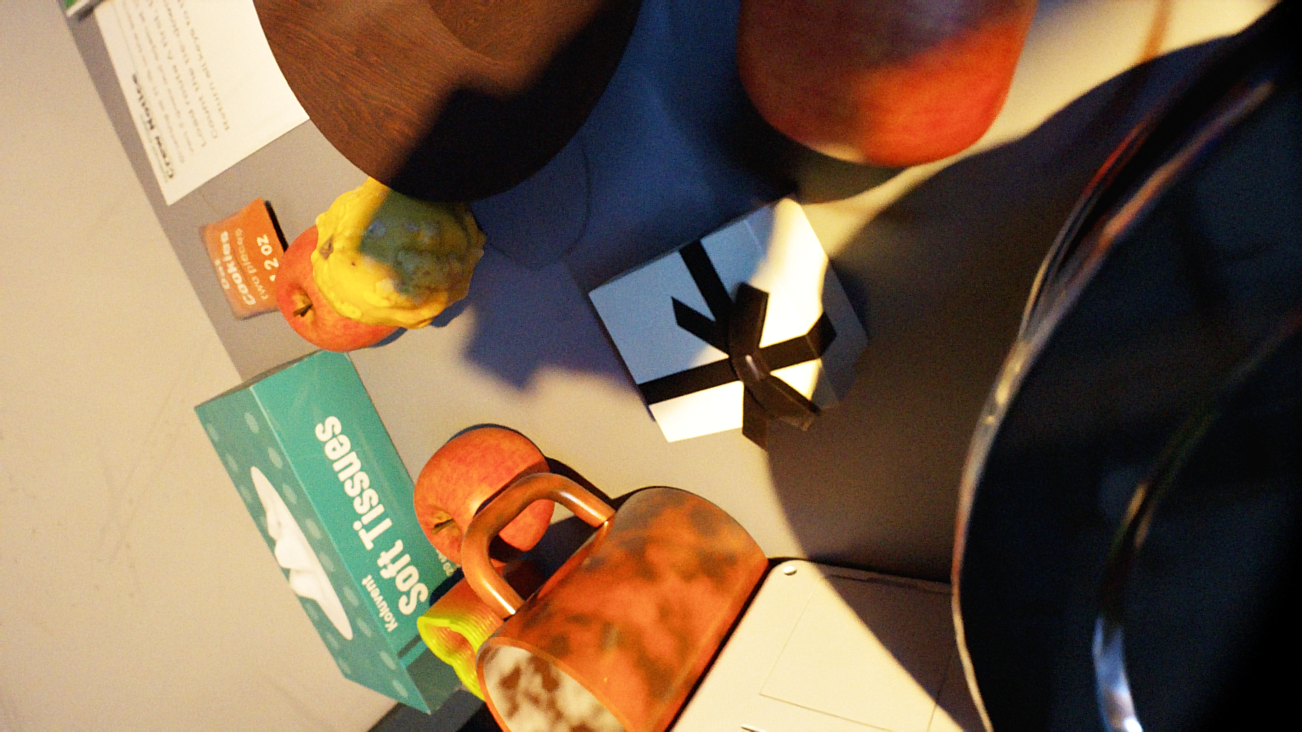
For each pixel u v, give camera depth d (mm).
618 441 291
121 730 457
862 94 124
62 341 512
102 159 569
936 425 201
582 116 176
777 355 183
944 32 112
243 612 544
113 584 487
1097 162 151
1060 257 125
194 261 505
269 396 368
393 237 234
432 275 240
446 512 306
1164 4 131
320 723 555
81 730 440
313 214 373
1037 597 97
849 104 127
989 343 183
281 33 252
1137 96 141
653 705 200
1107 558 88
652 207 235
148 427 538
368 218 232
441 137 245
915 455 209
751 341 180
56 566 464
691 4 200
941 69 116
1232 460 78
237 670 526
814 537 245
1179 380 75
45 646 443
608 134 235
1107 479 85
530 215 273
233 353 523
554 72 227
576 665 202
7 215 506
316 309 295
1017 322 176
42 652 440
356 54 259
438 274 242
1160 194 71
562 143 184
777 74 134
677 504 266
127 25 435
